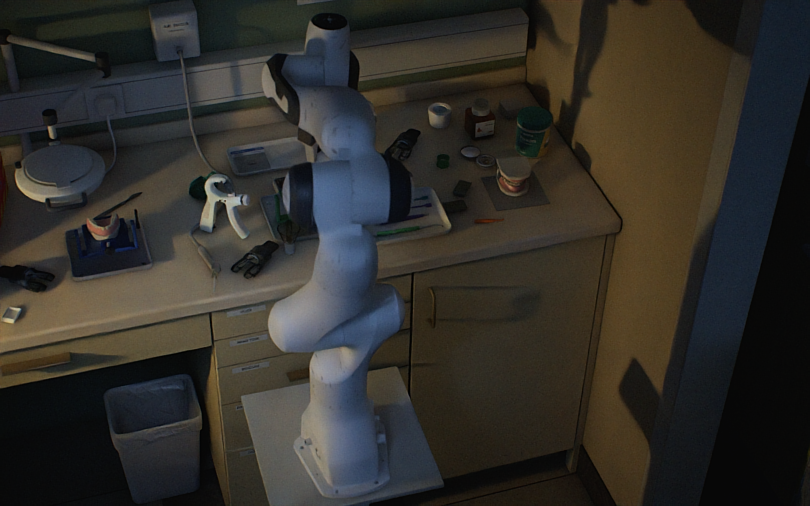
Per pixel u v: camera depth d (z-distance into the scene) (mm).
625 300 3084
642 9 2723
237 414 3034
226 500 3293
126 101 3034
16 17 2881
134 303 2745
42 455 3592
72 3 2903
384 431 2658
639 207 2915
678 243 2764
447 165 3140
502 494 3536
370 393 2751
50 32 2929
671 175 2737
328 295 2249
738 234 2620
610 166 3024
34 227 2926
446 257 2903
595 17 2952
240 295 2780
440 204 3009
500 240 2939
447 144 3217
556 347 3248
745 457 3369
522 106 3303
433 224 2960
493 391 3277
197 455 3411
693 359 2829
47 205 2555
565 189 3091
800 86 2416
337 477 2531
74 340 2739
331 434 2532
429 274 2949
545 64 3289
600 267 3116
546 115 3148
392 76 3303
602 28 2928
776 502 3245
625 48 2835
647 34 2723
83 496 3488
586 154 3145
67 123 3021
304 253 2885
